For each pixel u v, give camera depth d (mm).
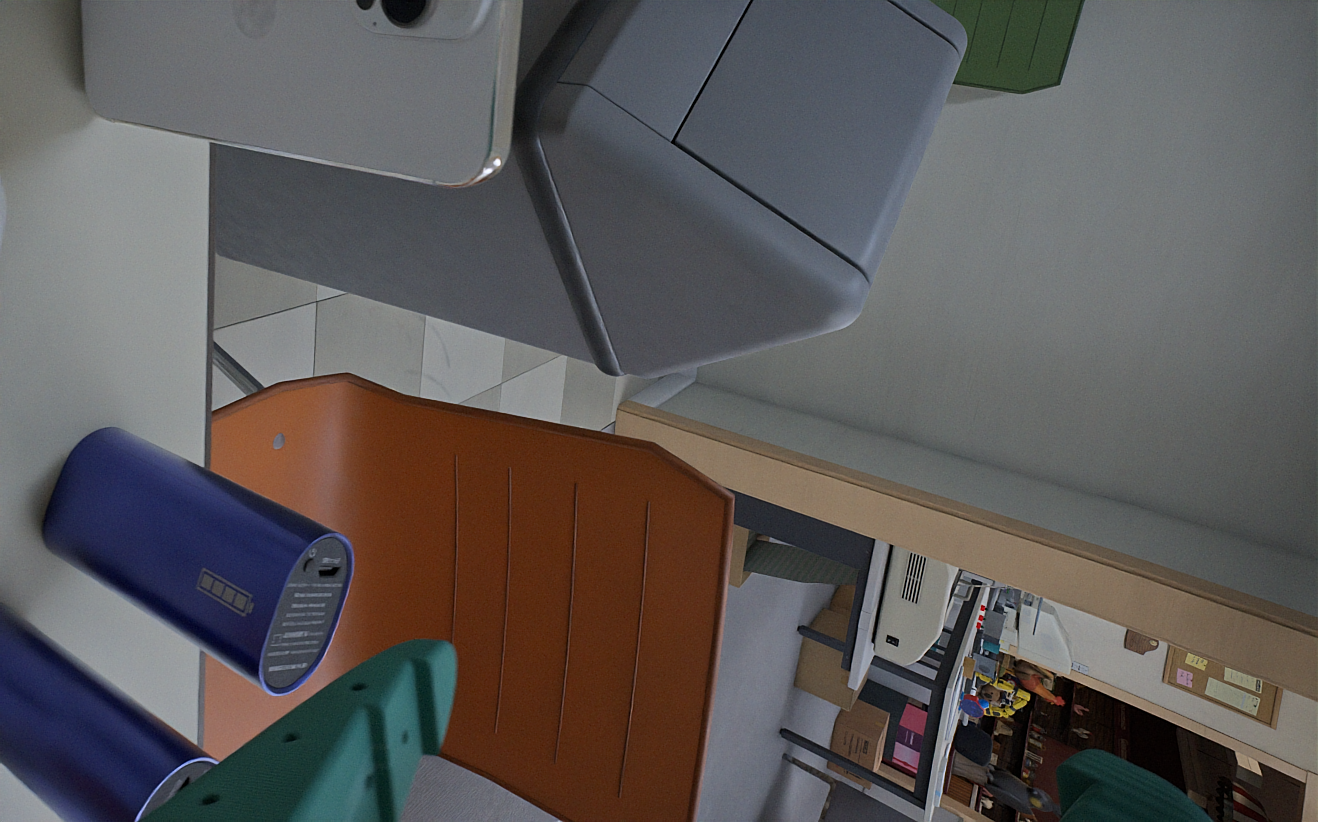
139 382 326
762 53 785
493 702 900
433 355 1842
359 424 869
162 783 229
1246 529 2211
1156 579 1979
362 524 904
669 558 771
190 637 268
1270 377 2144
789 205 738
